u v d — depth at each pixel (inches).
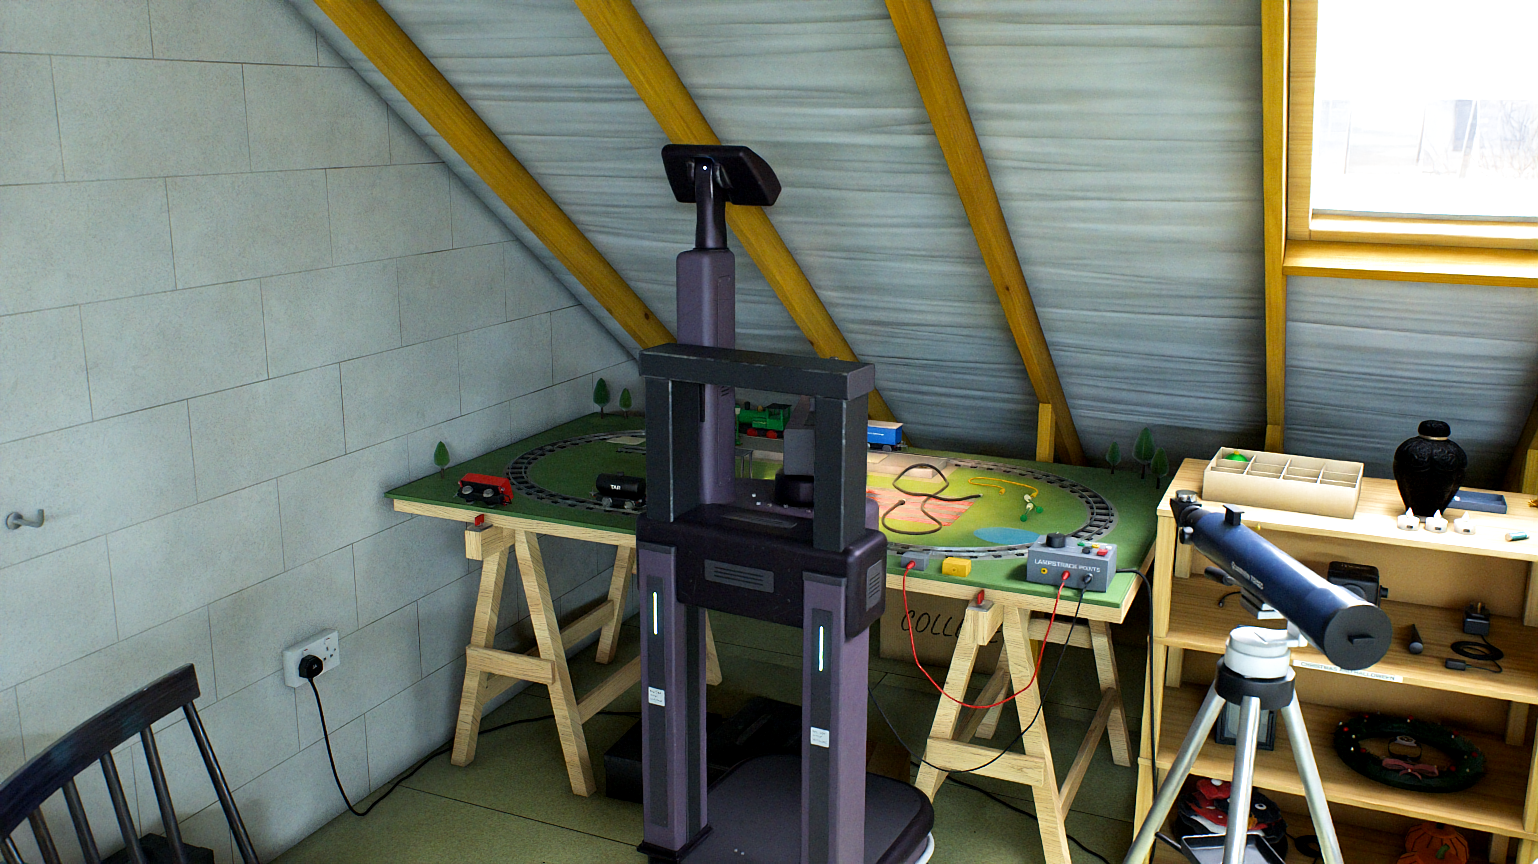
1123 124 100.20
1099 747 144.10
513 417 149.72
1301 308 119.86
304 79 115.40
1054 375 144.79
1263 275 116.13
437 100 117.65
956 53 97.29
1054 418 147.17
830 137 111.86
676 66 107.76
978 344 143.81
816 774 94.53
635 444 148.21
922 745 144.28
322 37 116.86
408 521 134.48
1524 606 112.76
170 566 107.31
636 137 119.88
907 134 108.72
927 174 113.80
